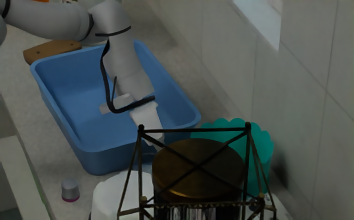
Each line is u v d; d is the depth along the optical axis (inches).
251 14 84.23
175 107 90.40
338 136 72.41
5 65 99.00
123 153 84.10
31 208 112.80
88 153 82.67
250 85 86.40
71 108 92.78
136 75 74.46
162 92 92.65
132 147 84.09
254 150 64.08
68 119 91.34
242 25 85.14
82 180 84.37
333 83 71.30
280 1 84.06
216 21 90.86
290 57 77.27
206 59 95.68
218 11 89.83
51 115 92.09
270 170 85.74
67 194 81.50
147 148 85.08
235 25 86.66
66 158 86.83
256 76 84.66
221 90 93.61
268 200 78.66
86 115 91.89
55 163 86.24
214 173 62.17
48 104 91.22
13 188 115.66
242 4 85.63
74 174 85.02
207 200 60.64
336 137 72.76
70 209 81.31
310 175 78.61
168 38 103.63
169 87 91.02
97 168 84.08
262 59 82.61
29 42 102.63
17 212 130.58
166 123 90.98
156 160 63.40
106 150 82.37
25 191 115.23
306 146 78.10
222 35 90.19
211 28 92.50
